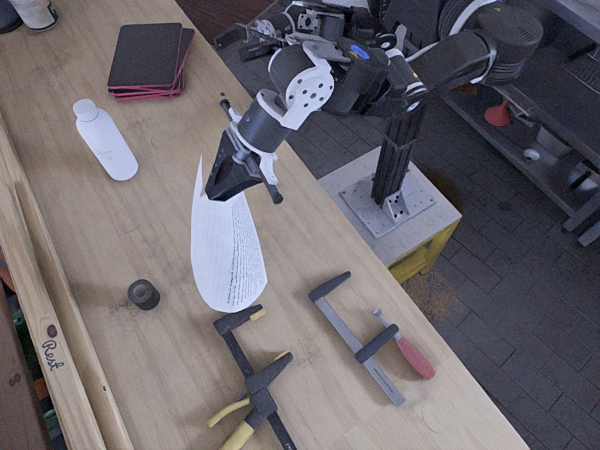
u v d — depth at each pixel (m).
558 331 1.651
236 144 0.539
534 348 1.622
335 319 0.866
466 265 1.788
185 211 1.007
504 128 1.954
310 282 0.917
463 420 0.784
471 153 2.064
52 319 0.834
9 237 0.921
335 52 0.488
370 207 1.370
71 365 0.799
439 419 0.785
